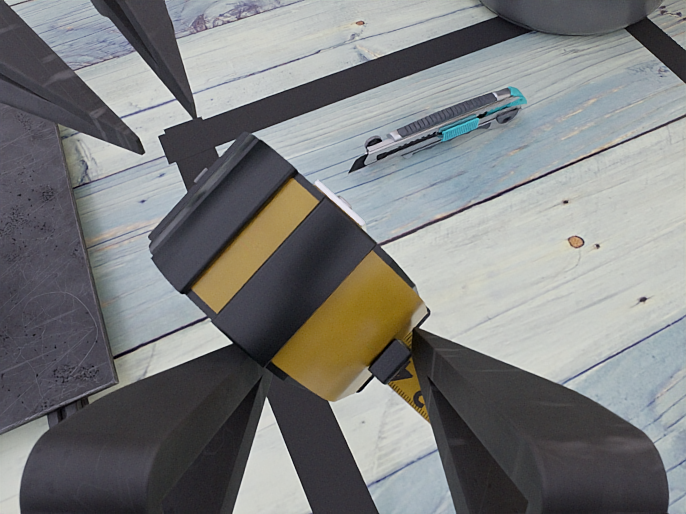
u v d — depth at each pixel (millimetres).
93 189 406
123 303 356
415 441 310
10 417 292
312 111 447
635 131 434
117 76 471
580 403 82
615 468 67
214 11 518
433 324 347
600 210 393
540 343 340
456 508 106
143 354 338
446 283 363
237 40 495
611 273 366
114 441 70
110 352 314
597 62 477
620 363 333
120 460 67
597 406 81
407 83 463
